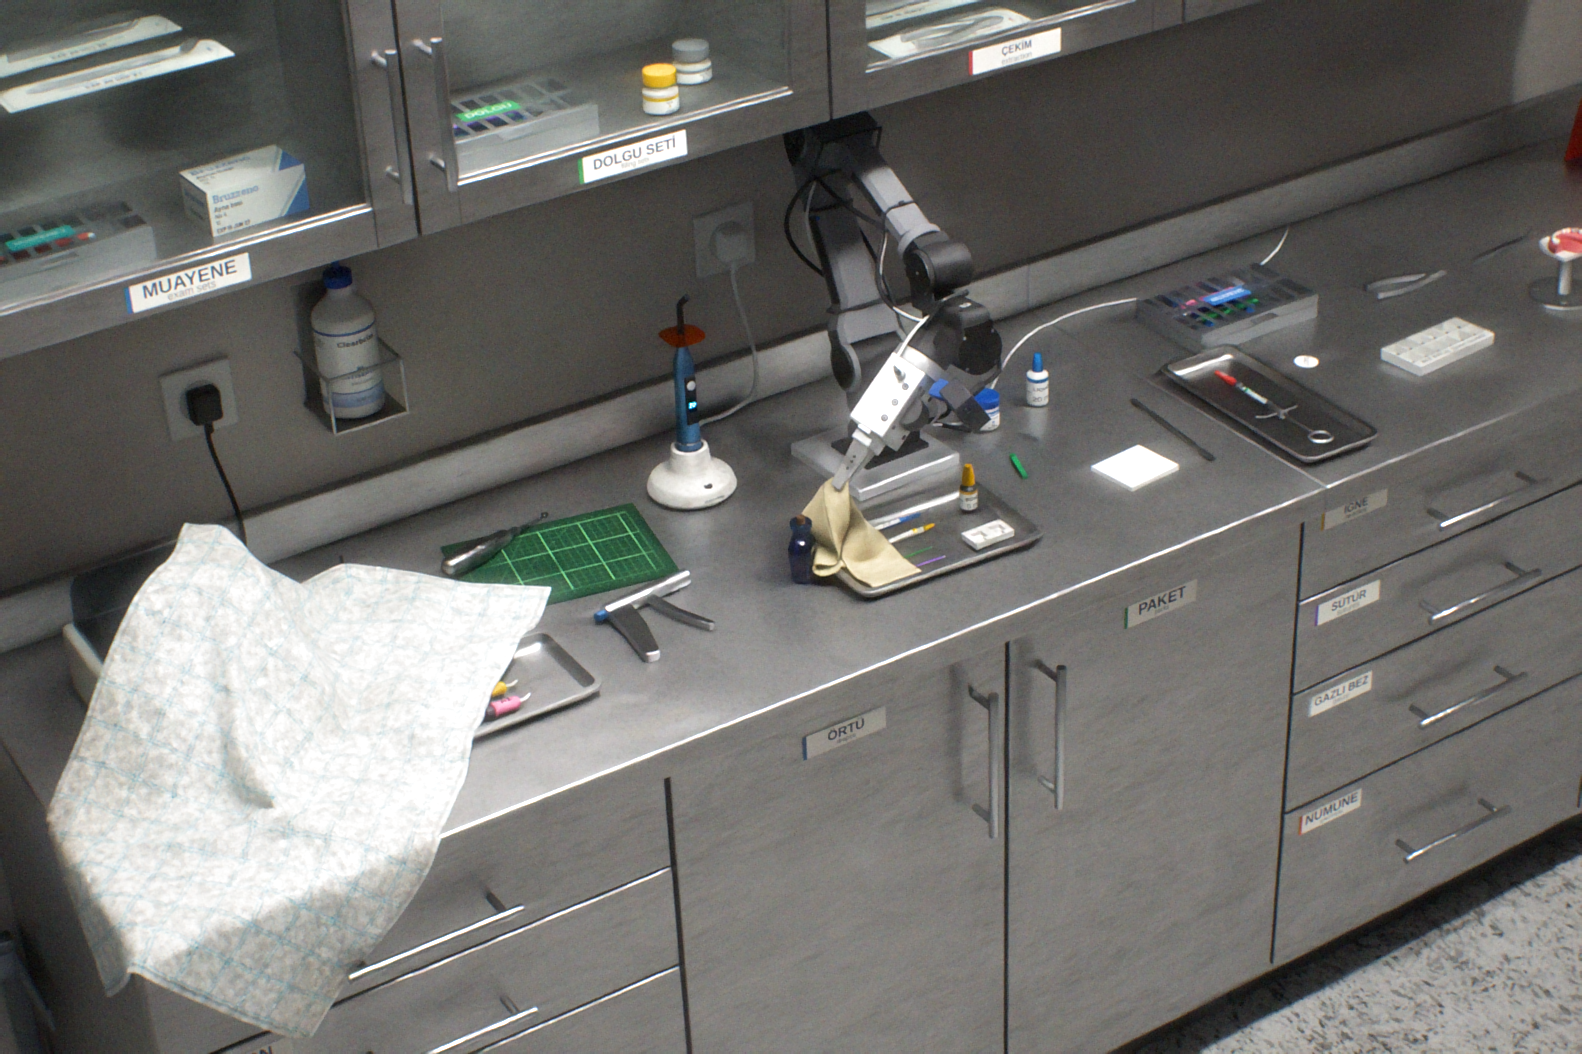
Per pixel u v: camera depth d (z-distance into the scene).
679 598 3.017
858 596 3.004
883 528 3.113
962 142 3.453
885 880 3.088
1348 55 3.772
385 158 2.630
